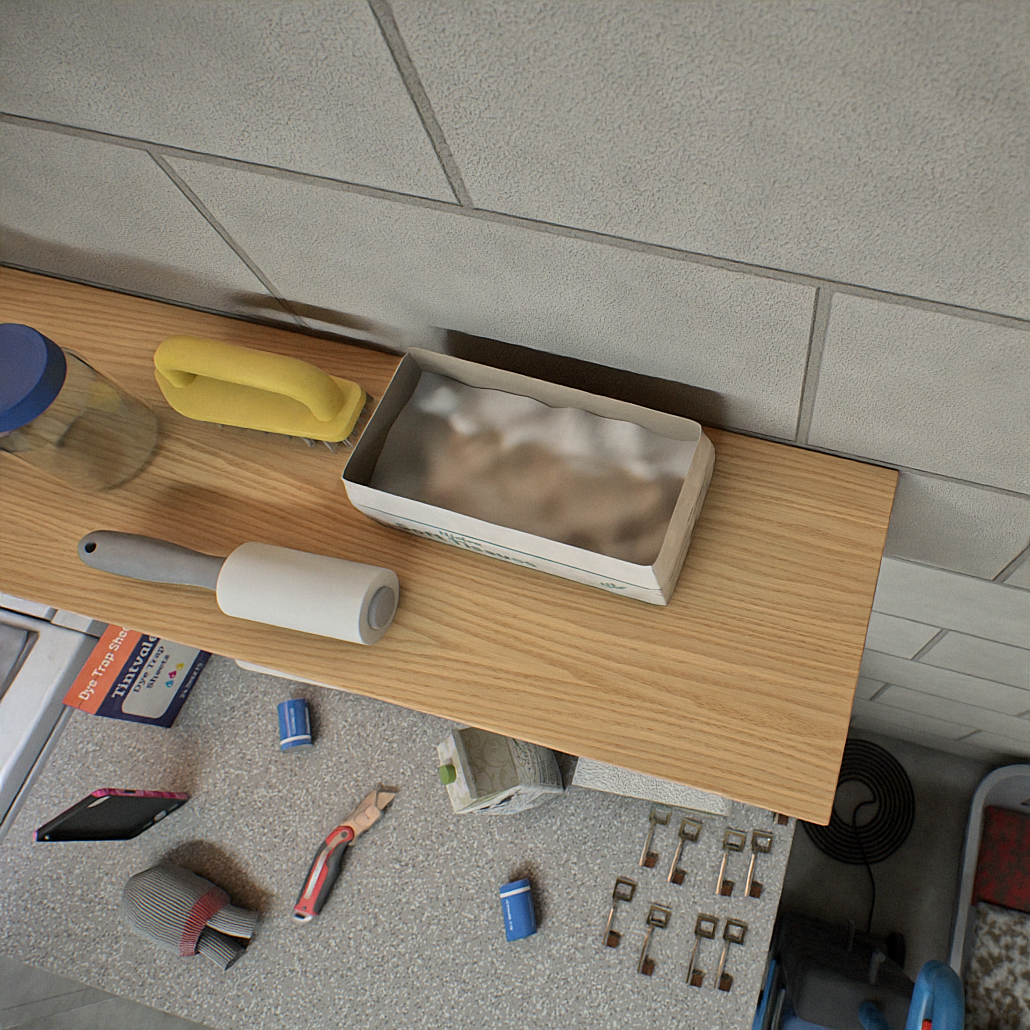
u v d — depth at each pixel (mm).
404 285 563
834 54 314
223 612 589
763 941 951
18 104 485
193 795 1025
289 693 1070
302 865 992
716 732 551
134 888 937
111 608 592
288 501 622
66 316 690
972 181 352
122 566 569
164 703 1033
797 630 576
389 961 951
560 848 993
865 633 575
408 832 1003
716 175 389
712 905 967
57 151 522
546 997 934
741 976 938
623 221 438
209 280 636
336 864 975
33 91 469
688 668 568
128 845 1004
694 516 582
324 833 1005
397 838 1001
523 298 538
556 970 944
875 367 504
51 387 543
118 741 1052
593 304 522
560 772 1026
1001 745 1613
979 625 932
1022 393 488
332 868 971
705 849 990
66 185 558
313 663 574
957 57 301
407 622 584
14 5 408
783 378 545
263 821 1012
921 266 410
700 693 561
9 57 447
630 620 581
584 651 574
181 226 569
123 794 909
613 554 562
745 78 334
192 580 567
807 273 438
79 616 1111
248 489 626
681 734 551
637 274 480
